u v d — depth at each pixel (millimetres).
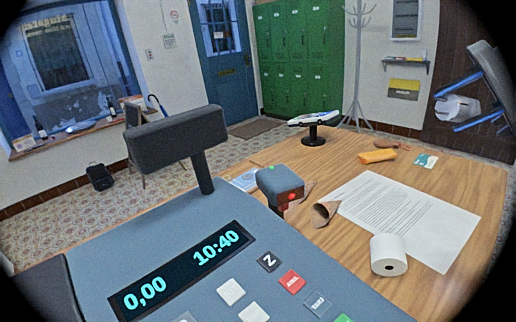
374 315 213
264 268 255
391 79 2572
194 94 3148
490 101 1882
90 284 232
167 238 288
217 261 259
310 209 534
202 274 247
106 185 2394
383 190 582
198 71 3079
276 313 217
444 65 2074
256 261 263
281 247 278
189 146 306
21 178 2134
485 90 1881
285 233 294
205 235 288
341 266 259
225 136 340
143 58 2587
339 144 838
